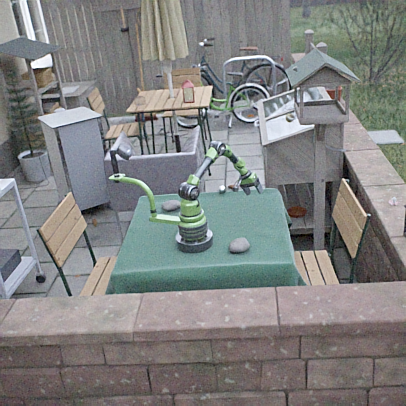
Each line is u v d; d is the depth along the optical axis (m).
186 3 6.602
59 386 2.072
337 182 3.389
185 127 6.527
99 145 4.261
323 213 3.055
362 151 3.331
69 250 2.587
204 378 2.020
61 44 6.919
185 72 5.723
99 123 4.189
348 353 1.922
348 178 3.401
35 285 3.528
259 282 2.163
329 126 3.204
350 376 1.980
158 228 2.564
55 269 3.697
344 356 1.952
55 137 4.064
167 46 4.697
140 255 2.338
